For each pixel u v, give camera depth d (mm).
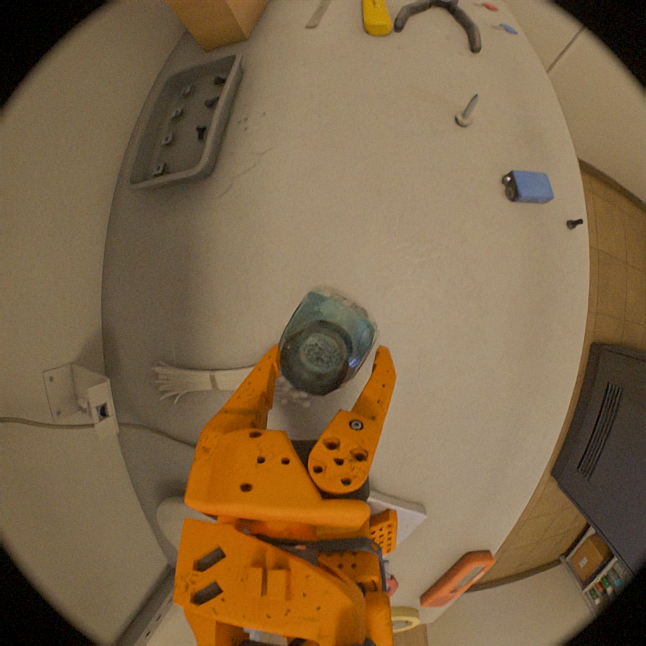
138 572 219
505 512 211
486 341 196
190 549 59
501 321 192
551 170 165
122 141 204
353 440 83
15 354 118
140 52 142
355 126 186
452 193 185
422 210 190
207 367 227
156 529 285
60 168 132
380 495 217
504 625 625
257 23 172
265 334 217
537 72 140
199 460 82
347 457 78
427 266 195
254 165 201
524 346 192
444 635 720
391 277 200
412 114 178
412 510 207
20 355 125
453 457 211
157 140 200
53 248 157
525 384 195
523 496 207
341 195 196
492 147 172
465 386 202
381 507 207
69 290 190
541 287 183
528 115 158
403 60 168
